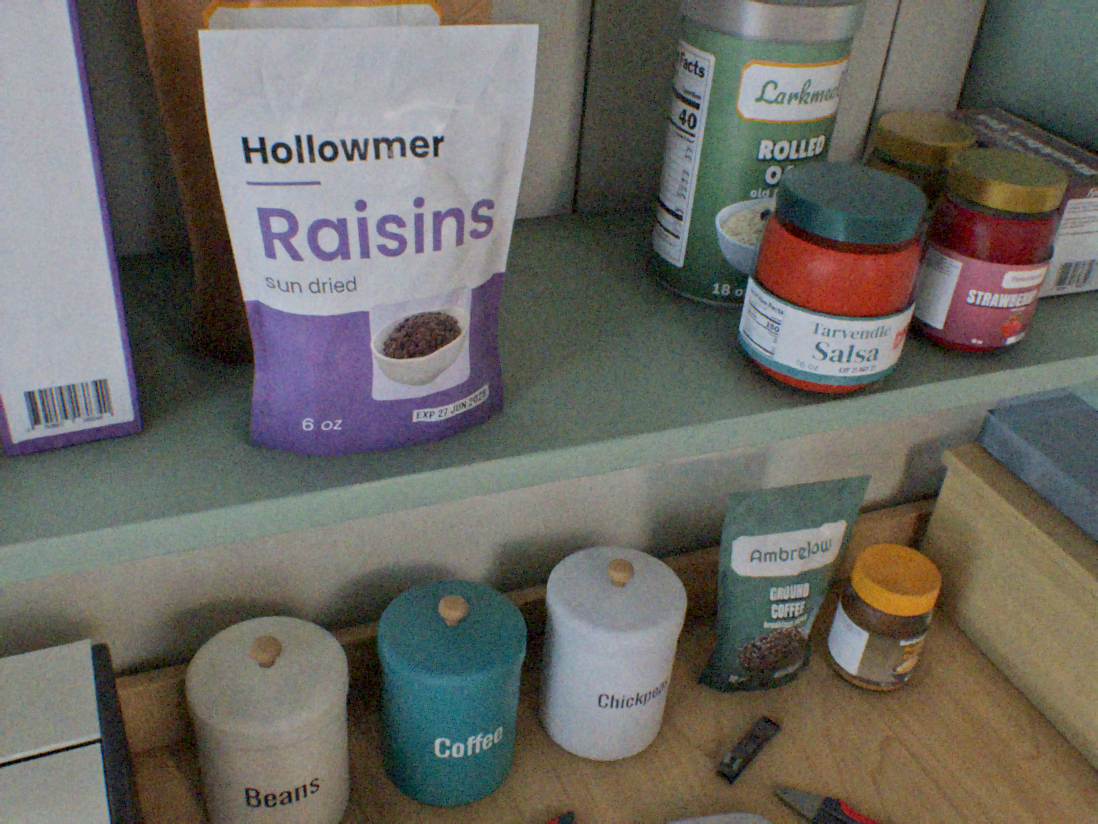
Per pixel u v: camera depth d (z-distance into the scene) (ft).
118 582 2.661
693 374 1.965
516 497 3.007
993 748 3.063
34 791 2.046
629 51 2.365
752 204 2.056
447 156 1.521
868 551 3.157
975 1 2.638
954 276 2.007
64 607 2.641
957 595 3.440
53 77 1.370
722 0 1.886
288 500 1.592
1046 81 2.533
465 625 2.632
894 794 2.906
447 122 1.502
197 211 1.759
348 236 1.506
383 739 2.791
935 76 2.715
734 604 2.976
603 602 2.741
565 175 2.471
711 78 1.968
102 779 2.080
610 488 3.126
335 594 2.948
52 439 1.630
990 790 2.941
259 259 1.509
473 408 1.742
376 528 2.877
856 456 3.465
